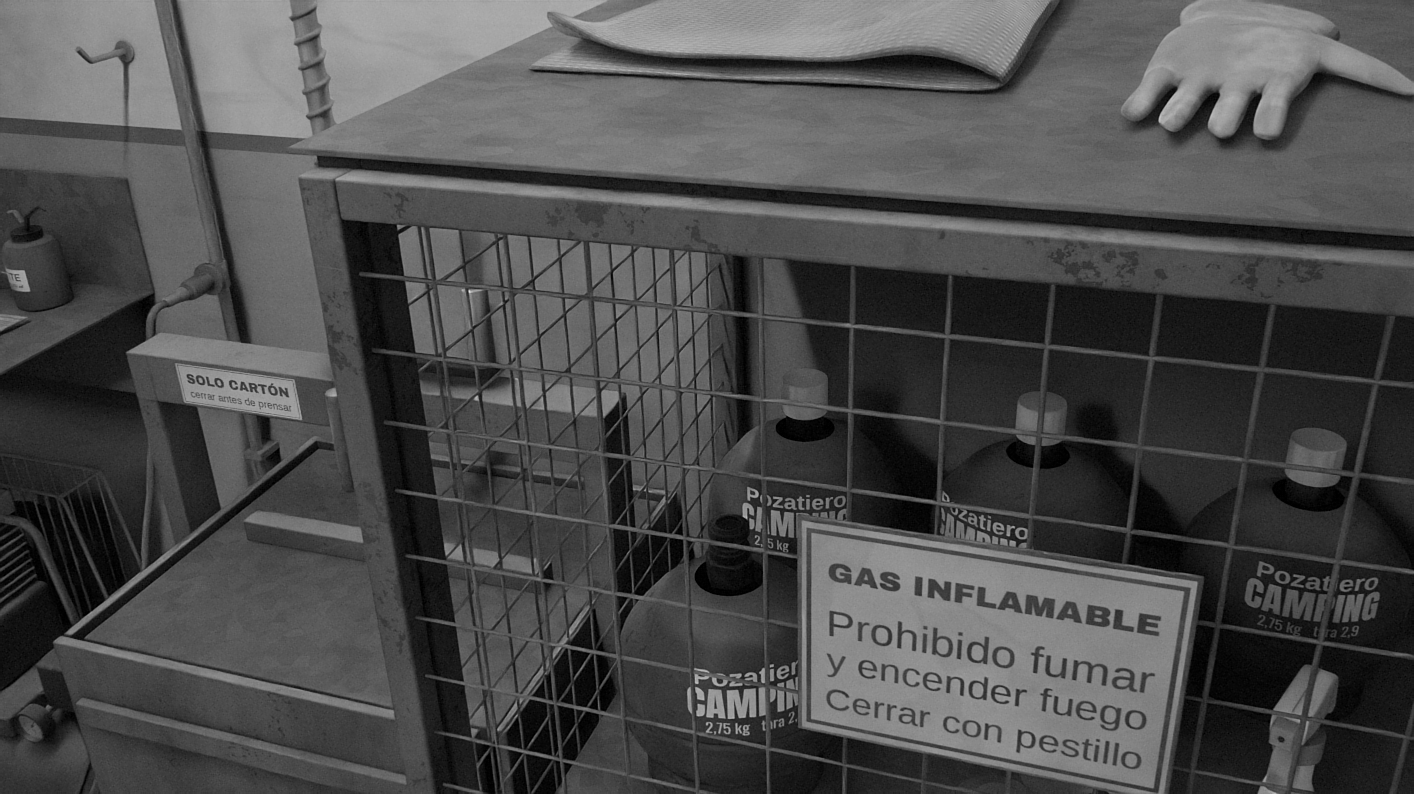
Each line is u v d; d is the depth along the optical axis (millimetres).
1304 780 939
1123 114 731
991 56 822
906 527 1524
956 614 728
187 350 1504
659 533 790
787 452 1298
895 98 816
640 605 1126
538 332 1055
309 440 1809
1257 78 773
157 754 1439
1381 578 1136
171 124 1683
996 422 1478
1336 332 1310
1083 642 709
